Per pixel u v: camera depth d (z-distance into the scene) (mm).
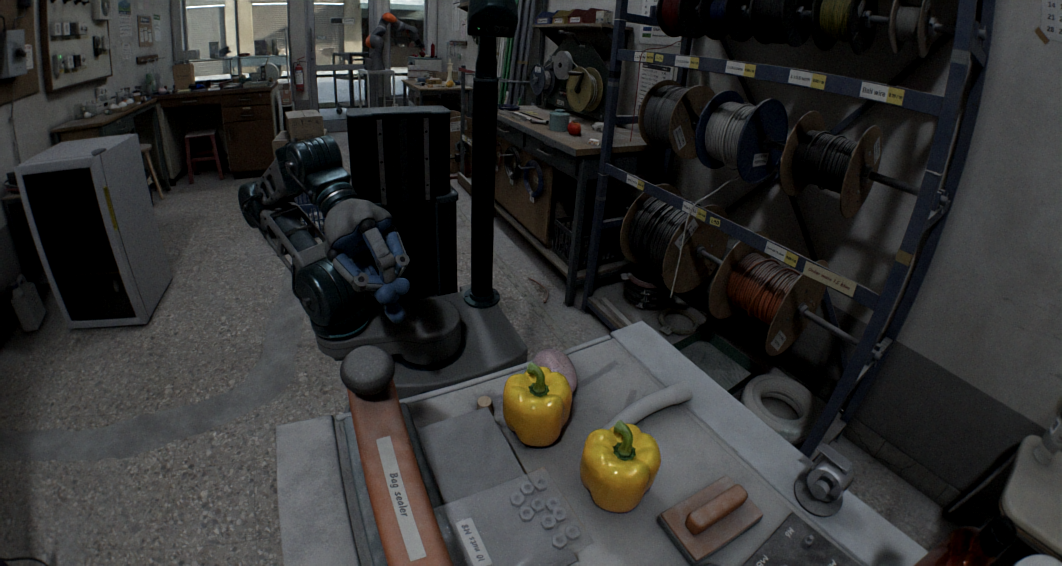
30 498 537
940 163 678
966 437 845
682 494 408
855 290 875
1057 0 569
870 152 984
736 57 1614
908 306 1037
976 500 750
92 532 592
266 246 2365
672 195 1427
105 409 1023
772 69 1031
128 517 706
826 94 1294
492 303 956
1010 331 769
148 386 1199
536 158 2272
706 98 1534
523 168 2223
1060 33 585
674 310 1890
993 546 128
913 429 1022
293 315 1789
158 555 647
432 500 341
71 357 1170
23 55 1257
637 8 2101
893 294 785
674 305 1953
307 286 642
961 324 915
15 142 1327
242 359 1467
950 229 956
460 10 4654
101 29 2263
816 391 1384
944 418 928
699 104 1524
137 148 1598
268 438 1150
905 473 1013
